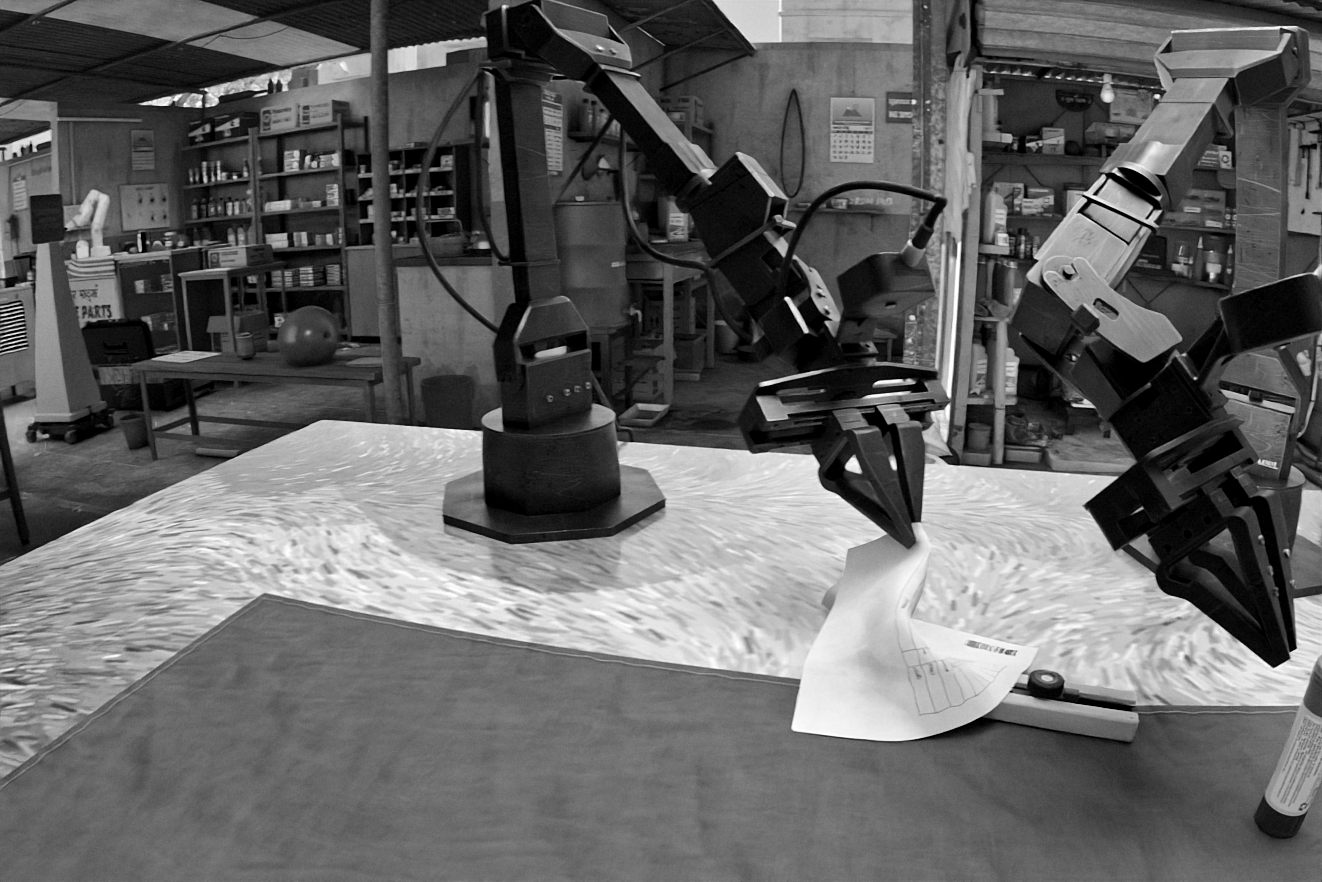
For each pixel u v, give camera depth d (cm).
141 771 35.4
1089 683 44.8
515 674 47.5
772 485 80.8
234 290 645.9
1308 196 334.0
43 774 33.5
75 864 28.1
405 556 63.8
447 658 48.9
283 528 68.7
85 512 260.6
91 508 264.8
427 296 363.9
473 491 76.2
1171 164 39.1
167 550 62.9
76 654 45.6
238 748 38.4
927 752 39.6
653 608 56.1
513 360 68.3
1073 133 472.2
